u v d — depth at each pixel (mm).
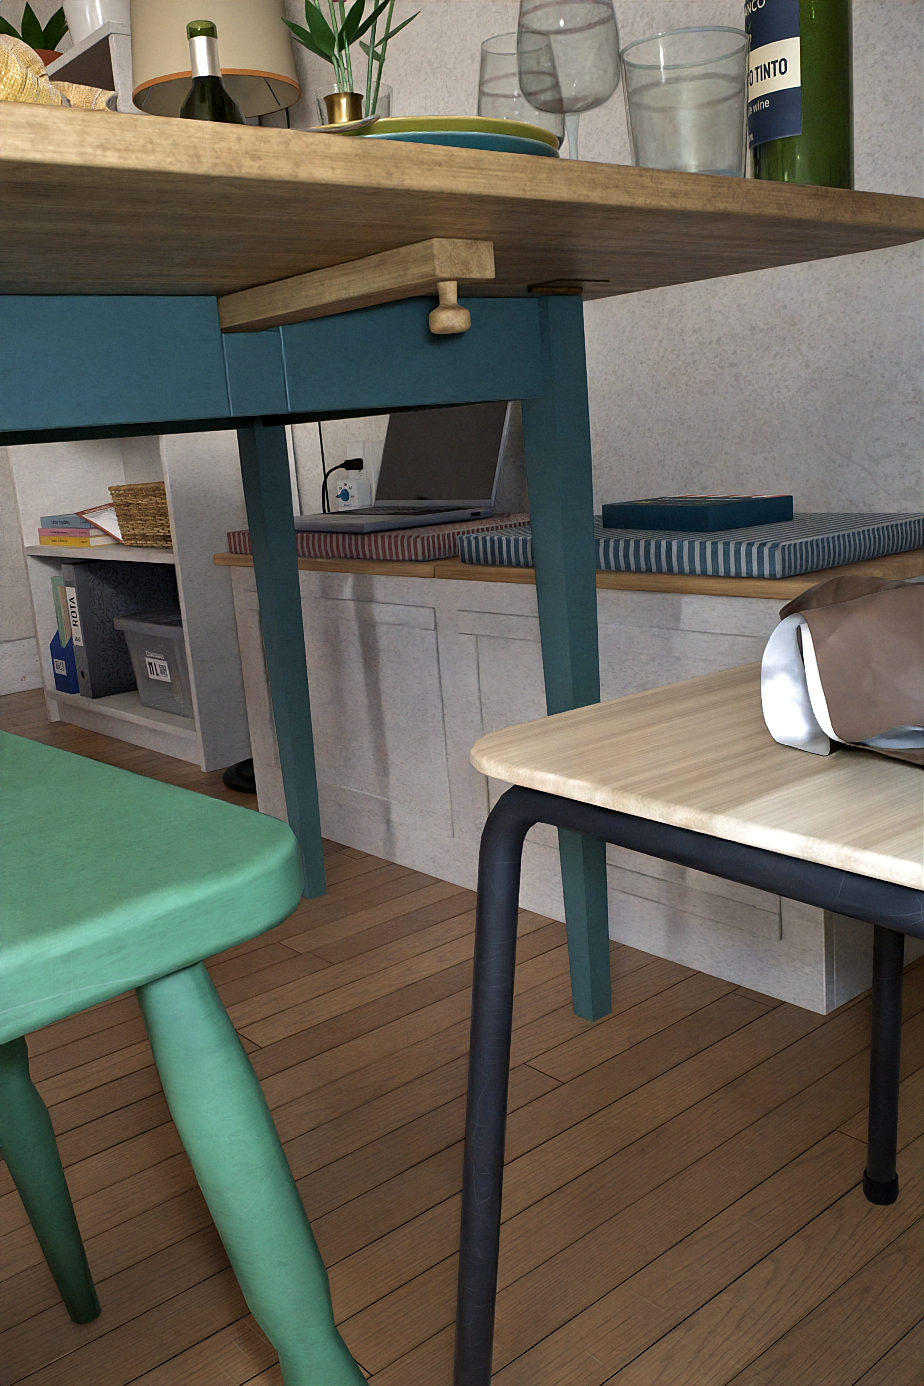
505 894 629
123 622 2615
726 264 989
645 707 683
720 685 722
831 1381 785
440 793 1680
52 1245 858
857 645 515
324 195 579
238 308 910
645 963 1412
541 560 1197
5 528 3371
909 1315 836
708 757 574
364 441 2226
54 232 618
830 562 1222
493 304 1098
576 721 664
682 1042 1227
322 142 548
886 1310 842
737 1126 1075
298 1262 540
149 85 1993
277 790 2039
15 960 414
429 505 1931
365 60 2075
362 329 1011
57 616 2931
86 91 596
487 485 1816
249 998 1406
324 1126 1128
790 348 1558
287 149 537
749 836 479
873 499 1510
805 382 1551
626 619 1360
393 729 1747
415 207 629
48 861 501
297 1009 1367
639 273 1006
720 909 1329
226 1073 519
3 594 3388
